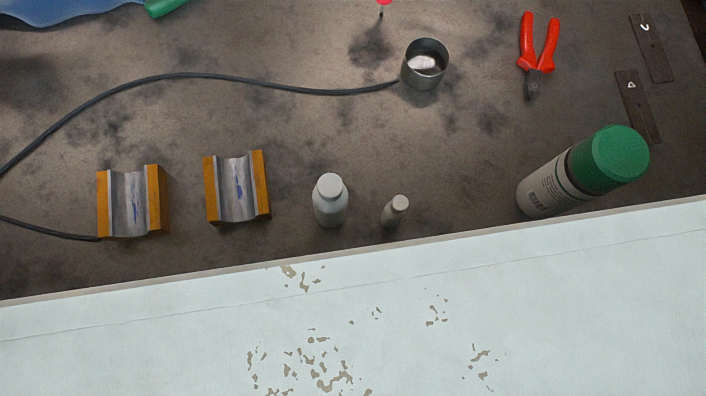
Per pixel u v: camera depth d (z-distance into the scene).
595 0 0.691
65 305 0.259
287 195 0.589
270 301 0.266
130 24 0.639
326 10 0.660
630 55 0.670
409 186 0.601
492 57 0.656
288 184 0.593
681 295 0.280
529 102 0.641
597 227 0.287
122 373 0.252
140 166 0.588
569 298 0.276
